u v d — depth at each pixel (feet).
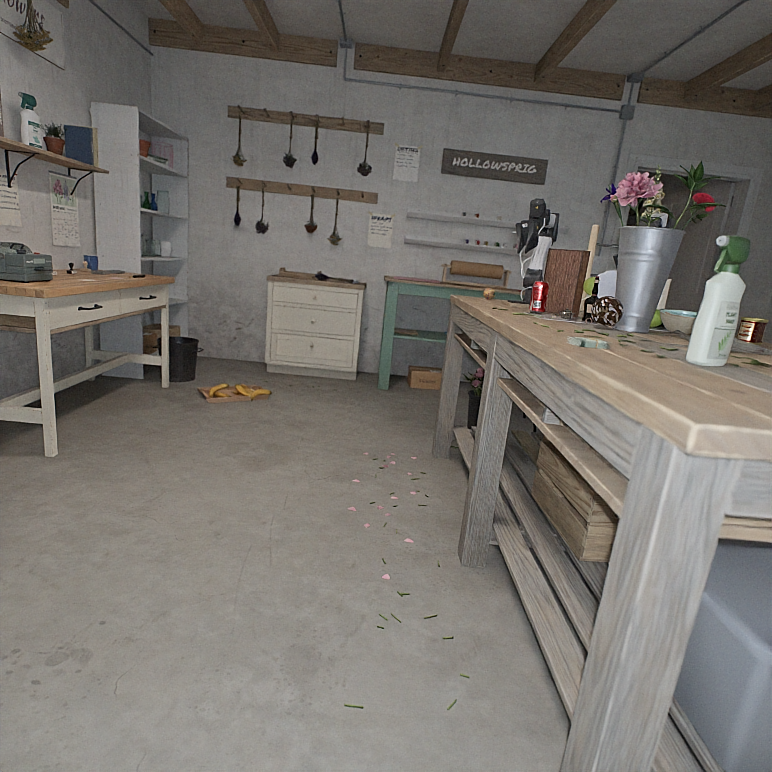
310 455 8.859
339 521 6.778
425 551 6.285
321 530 6.514
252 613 4.924
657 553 2.225
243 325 15.269
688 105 13.837
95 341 12.097
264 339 15.383
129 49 12.387
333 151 14.113
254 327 15.289
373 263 14.875
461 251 14.826
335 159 14.164
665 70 13.111
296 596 5.229
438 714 4.032
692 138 14.159
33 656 4.179
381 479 8.195
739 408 2.334
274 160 14.148
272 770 3.468
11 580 5.032
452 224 14.636
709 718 3.275
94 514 6.342
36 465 7.460
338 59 13.555
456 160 14.153
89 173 10.481
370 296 15.109
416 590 5.522
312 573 5.628
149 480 7.362
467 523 5.920
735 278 3.453
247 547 5.985
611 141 14.149
